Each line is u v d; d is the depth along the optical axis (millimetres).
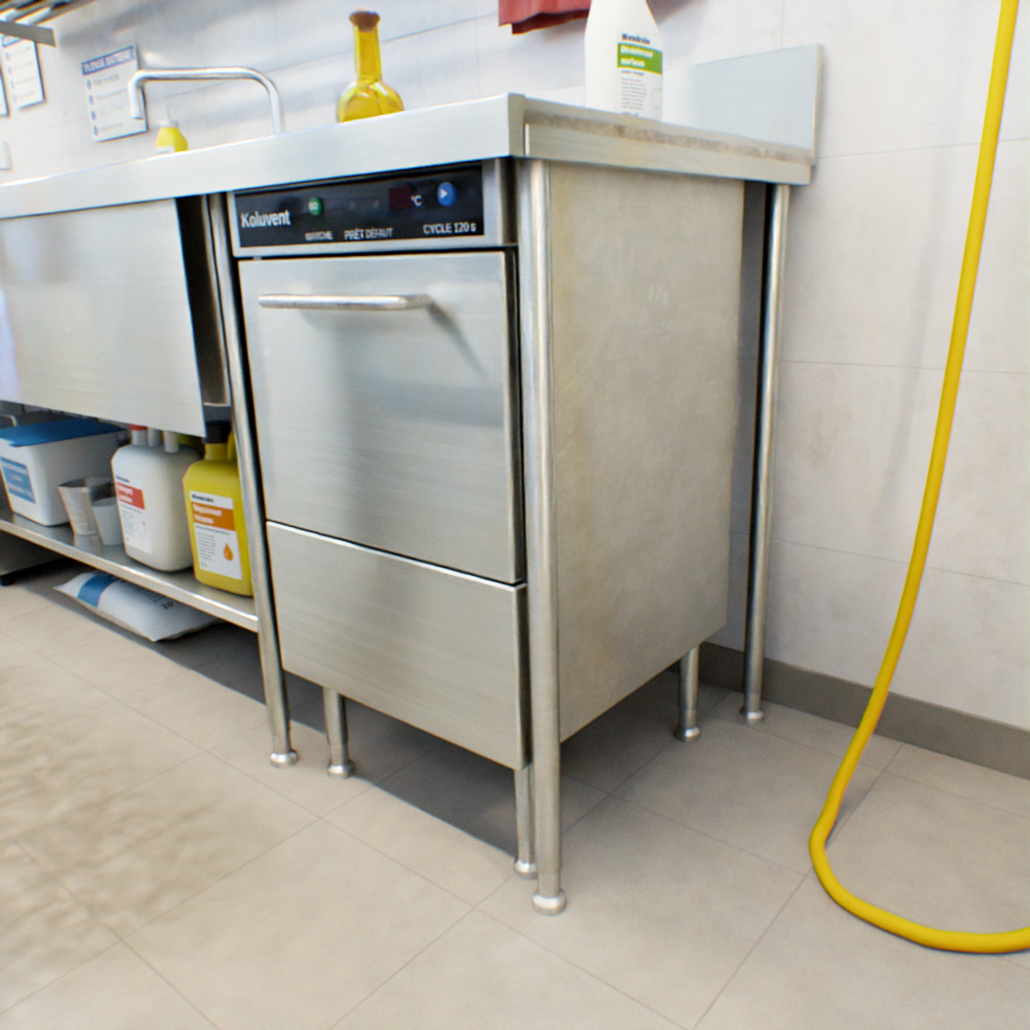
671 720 1516
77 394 1475
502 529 962
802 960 996
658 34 1022
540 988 969
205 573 1554
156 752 1465
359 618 1166
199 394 1234
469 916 1078
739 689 1601
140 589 1942
